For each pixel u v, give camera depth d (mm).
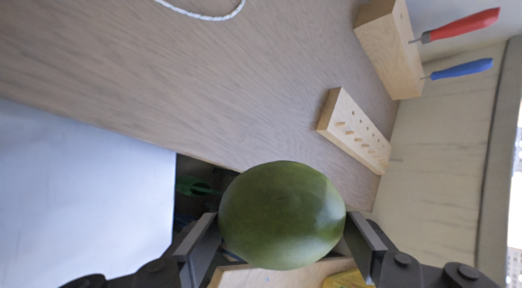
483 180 472
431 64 668
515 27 535
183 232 100
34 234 192
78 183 206
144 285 65
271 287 306
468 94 566
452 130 552
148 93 177
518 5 491
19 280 190
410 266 74
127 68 166
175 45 189
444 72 496
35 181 188
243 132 248
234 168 245
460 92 580
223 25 219
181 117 197
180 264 80
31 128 185
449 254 455
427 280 74
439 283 73
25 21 133
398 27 390
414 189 547
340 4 370
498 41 575
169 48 185
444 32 396
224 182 1101
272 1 262
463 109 558
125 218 234
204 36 206
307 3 309
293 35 294
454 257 449
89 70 152
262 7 252
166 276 69
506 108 495
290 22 287
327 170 387
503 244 409
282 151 298
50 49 140
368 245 87
